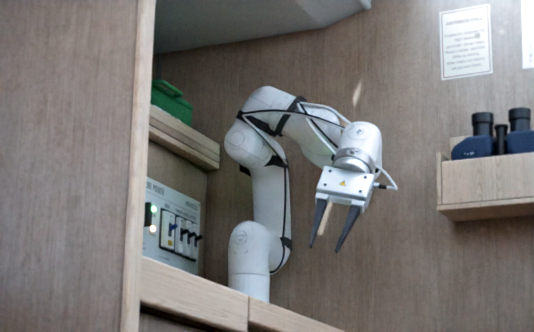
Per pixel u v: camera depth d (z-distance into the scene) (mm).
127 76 1355
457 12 2477
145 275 1394
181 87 2723
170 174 2485
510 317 2267
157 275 1419
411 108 2466
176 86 2730
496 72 2406
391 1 2550
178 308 1456
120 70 1361
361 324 2391
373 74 2523
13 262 1356
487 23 2442
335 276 2442
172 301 1444
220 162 2628
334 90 2553
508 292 2281
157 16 2565
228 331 1626
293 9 2513
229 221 2580
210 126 2663
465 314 2306
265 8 2512
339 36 2582
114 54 1371
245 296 1622
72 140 1365
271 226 2453
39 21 1431
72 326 1300
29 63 1421
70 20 1411
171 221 2431
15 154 1395
